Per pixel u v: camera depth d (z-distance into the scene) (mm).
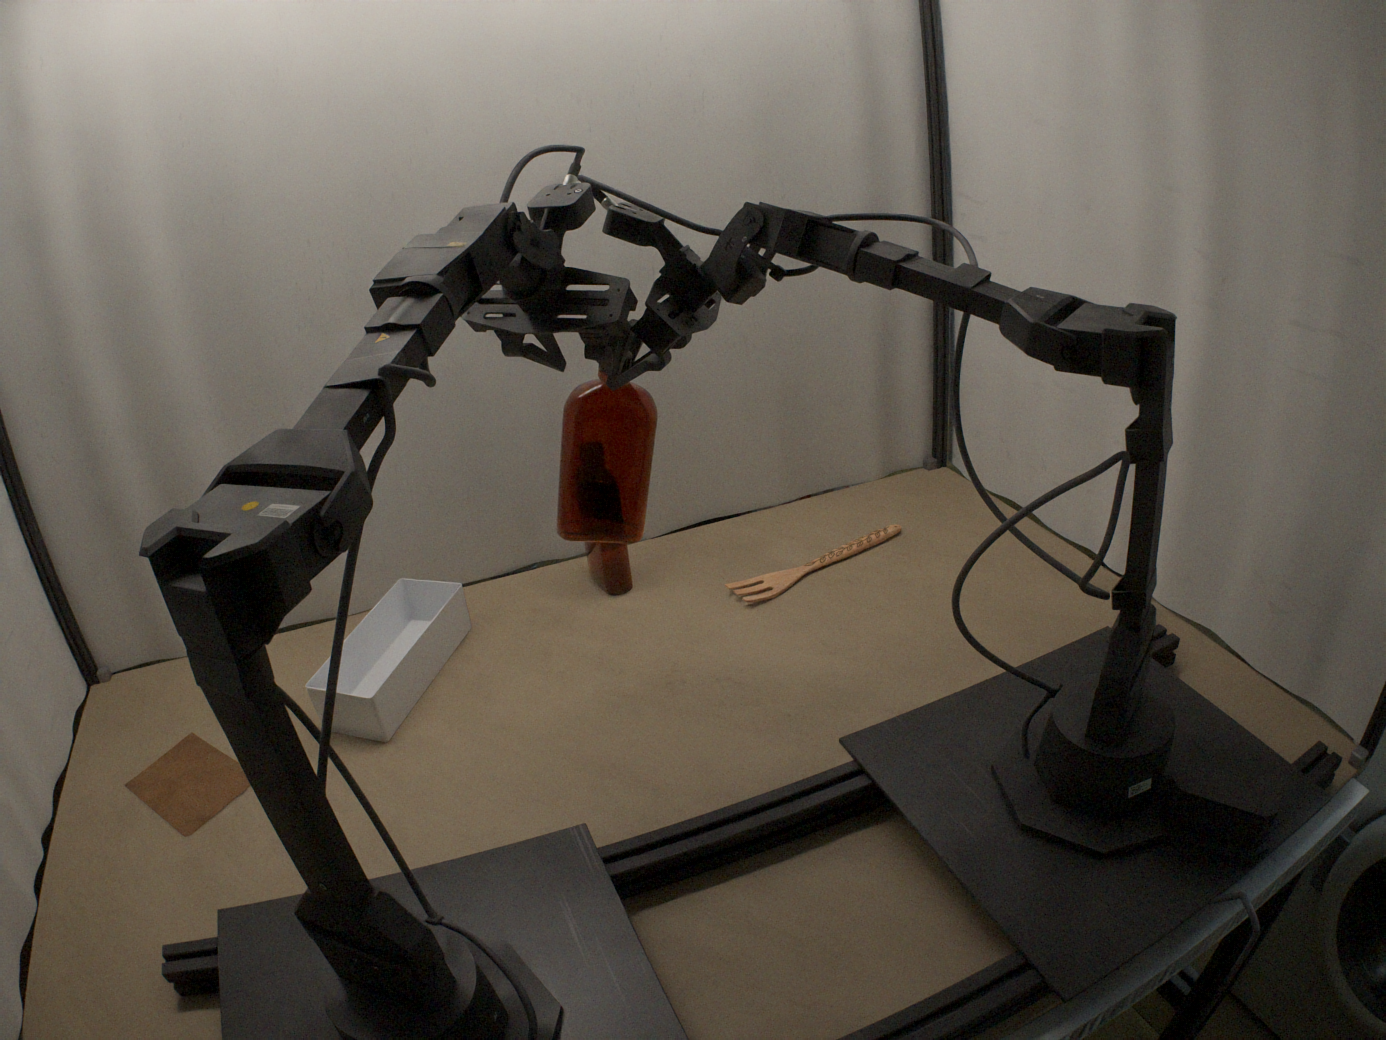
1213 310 887
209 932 704
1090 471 606
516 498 1288
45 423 958
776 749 931
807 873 770
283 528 387
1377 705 720
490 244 596
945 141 1288
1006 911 645
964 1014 566
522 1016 586
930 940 679
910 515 1375
